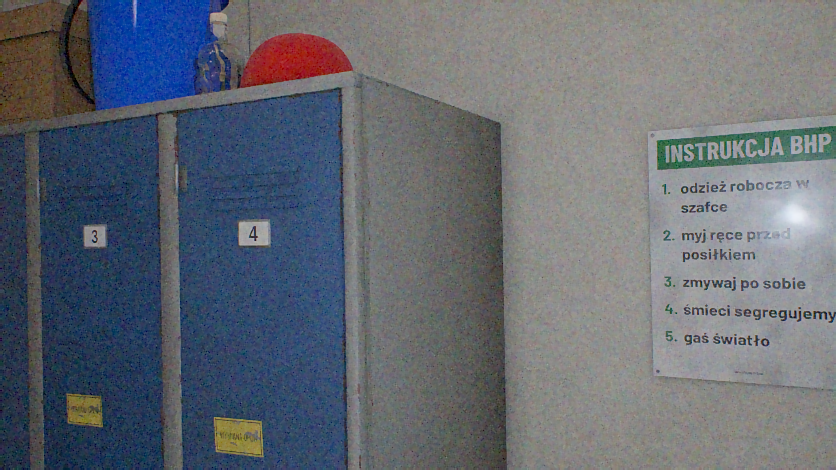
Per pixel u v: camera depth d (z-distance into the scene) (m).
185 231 1.002
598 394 1.211
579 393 1.228
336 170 0.870
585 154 1.219
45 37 1.335
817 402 1.049
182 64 1.227
